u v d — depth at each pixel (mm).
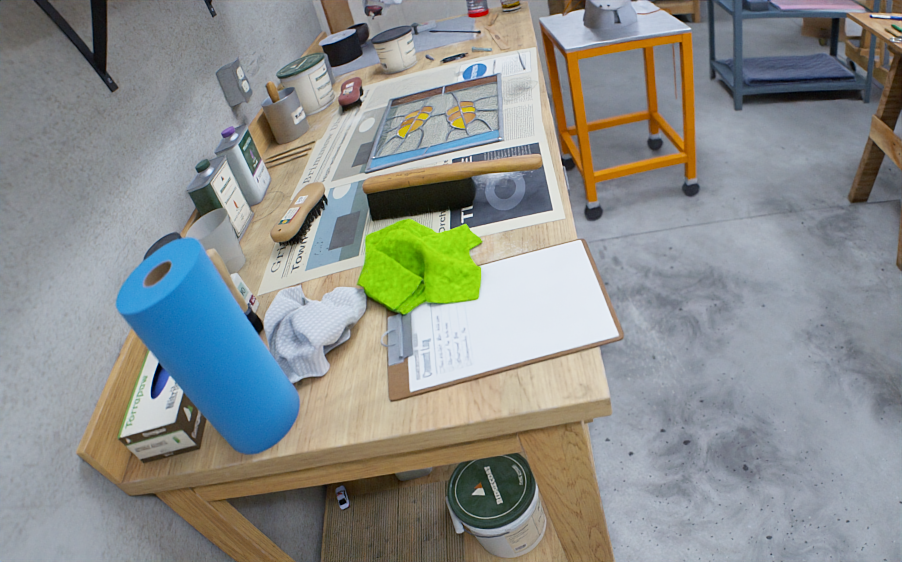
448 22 1863
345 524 1445
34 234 652
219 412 666
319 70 1410
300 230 1048
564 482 929
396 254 891
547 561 1337
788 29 3732
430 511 1448
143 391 752
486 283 888
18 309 617
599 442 1729
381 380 795
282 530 1280
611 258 2229
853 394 1730
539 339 803
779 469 1606
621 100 3087
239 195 1092
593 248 2278
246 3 1304
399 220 1036
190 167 1060
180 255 577
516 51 1534
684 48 1912
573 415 753
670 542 1513
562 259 902
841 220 2251
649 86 2431
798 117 2820
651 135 2624
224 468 736
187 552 899
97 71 786
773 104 2928
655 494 1605
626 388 1840
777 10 2504
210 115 1140
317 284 953
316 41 1760
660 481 1628
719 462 1644
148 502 821
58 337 673
